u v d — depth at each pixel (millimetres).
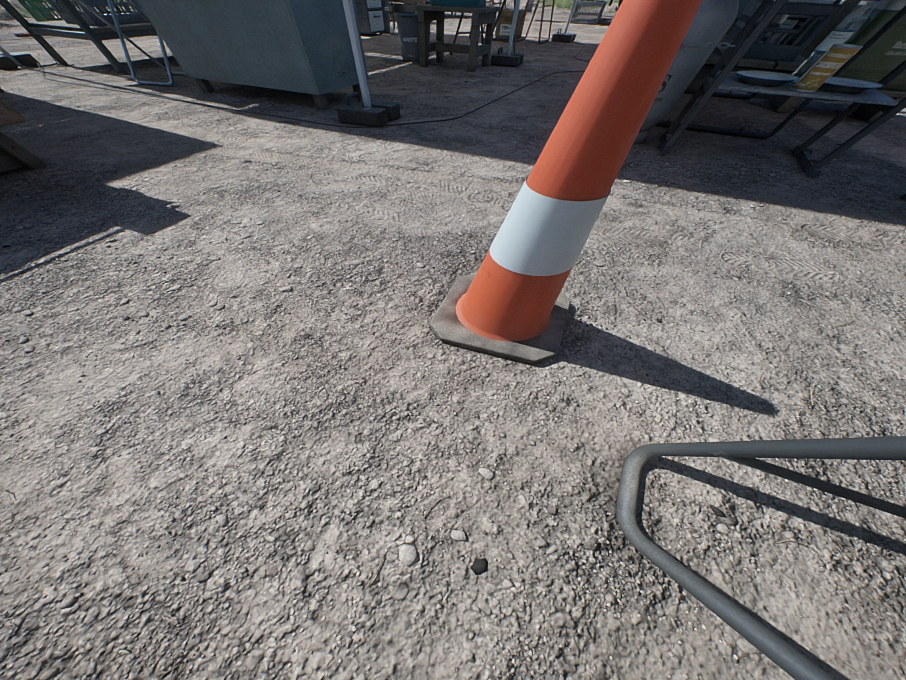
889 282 641
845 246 728
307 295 578
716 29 825
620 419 427
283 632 282
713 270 656
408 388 452
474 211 800
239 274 614
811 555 328
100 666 266
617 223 775
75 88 1515
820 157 1110
